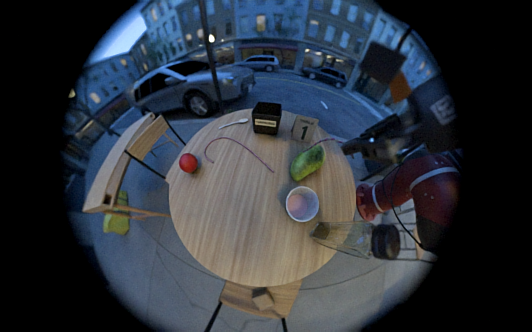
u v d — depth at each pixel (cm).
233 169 27.9
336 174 27.1
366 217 24.9
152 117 73.5
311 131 31.0
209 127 39.1
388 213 62.7
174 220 18.0
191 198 22.3
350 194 22.9
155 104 149.8
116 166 26.3
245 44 652.2
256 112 35.0
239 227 19.3
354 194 22.7
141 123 54.7
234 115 43.9
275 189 24.9
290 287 21.9
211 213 20.7
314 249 15.6
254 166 28.6
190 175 26.2
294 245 16.8
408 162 9.8
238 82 143.8
